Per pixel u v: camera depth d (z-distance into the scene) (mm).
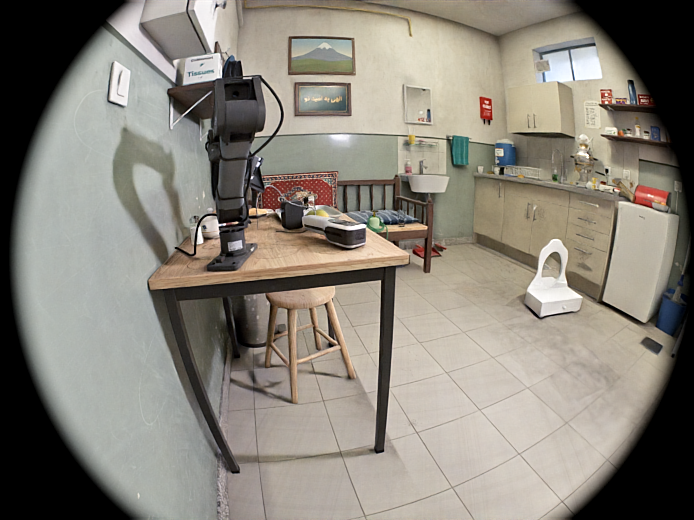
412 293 2308
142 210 565
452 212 3487
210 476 657
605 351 1292
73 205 286
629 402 853
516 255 2984
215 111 461
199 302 1051
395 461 899
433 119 3102
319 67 2633
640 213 1400
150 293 584
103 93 322
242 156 538
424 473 832
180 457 510
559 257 1895
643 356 1121
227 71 1344
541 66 2469
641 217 1395
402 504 714
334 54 2623
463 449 913
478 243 3639
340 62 2666
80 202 305
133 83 434
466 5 2299
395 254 716
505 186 2941
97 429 251
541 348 1465
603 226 1790
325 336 1453
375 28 2625
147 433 402
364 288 2423
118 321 409
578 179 2440
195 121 1057
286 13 2346
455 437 979
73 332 264
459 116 3168
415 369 1428
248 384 1314
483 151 3376
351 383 1346
